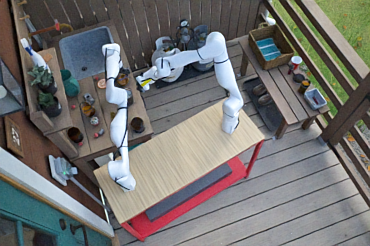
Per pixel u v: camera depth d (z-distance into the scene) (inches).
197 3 114.61
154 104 127.51
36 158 63.51
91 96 90.36
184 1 111.77
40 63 70.83
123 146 68.23
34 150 64.01
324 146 115.53
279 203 107.10
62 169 70.07
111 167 66.64
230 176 106.22
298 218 104.56
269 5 121.27
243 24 133.05
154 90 130.59
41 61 71.04
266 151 115.85
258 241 101.98
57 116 69.83
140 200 76.20
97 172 80.03
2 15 73.68
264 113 122.71
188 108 125.84
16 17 76.68
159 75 68.05
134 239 104.27
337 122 102.12
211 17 123.08
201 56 63.24
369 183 97.44
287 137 117.93
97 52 105.94
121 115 70.80
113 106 88.44
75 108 88.81
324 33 93.37
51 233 59.38
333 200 106.60
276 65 110.11
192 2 113.41
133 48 122.79
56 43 100.22
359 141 95.25
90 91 91.16
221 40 61.46
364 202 105.78
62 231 63.68
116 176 67.26
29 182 52.86
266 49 113.66
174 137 83.33
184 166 79.53
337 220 103.63
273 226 103.84
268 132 119.23
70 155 80.62
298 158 113.97
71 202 71.62
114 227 106.37
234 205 107.58
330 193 107.71
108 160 101.11
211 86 130.00
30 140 63.96
